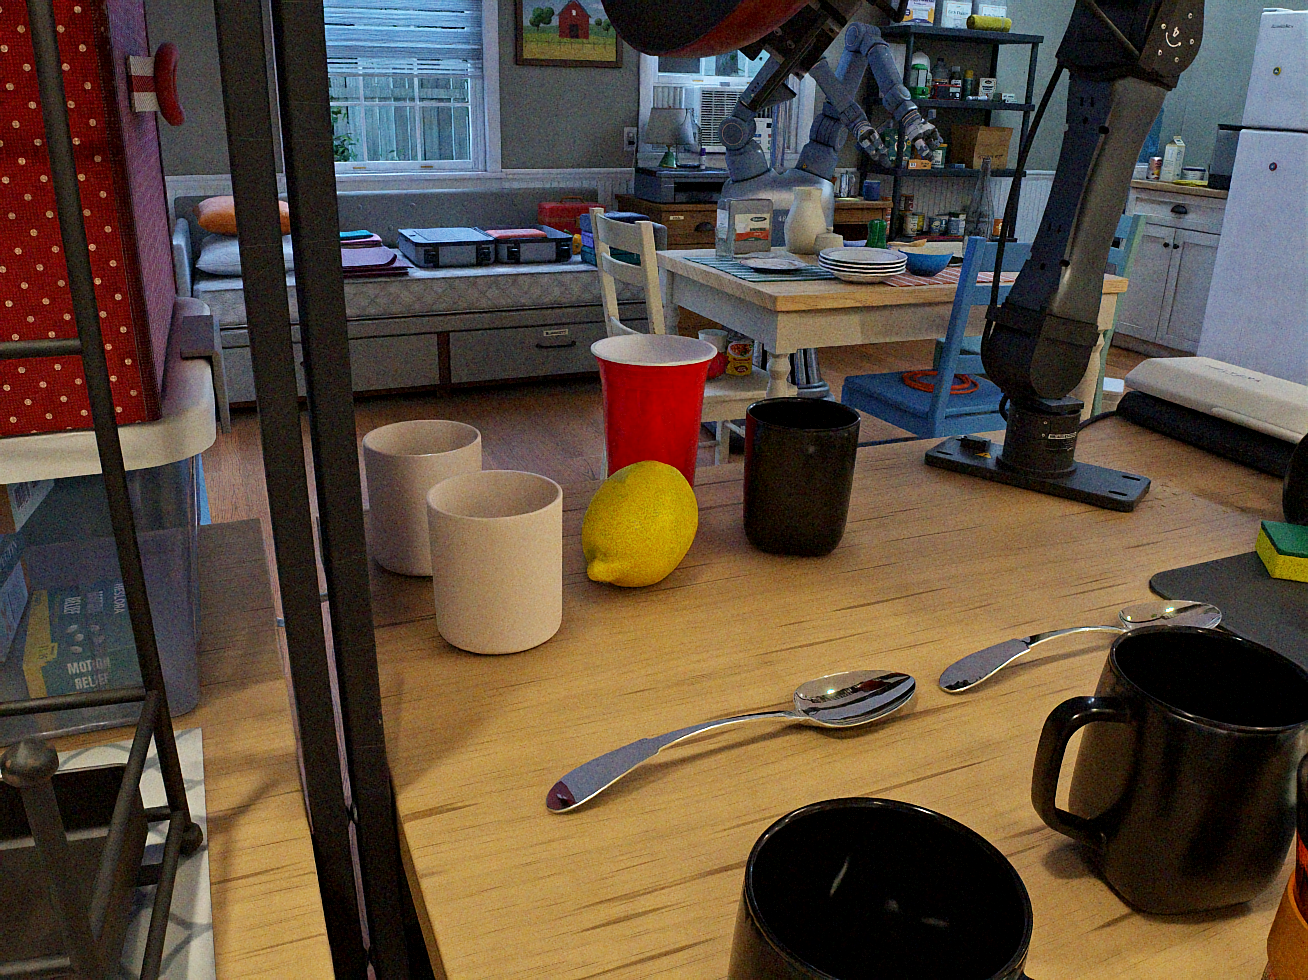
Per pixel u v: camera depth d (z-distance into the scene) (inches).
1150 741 15.16
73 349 13.65
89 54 15.12
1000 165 223.93
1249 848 15.24
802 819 12.54
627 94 198.90
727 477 35.02
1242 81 199.69
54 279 16.06
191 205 172.09
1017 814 18.59
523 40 187.30
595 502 26.18
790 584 27.40
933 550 29.68
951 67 224.83
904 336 107.98
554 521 23.13
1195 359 42.82
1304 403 36.37
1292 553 27.55
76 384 16.76
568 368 173.70
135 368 17.02
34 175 15.41
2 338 16.07
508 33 186.21
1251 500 34.10
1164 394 40.43
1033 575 28.22
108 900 11.63
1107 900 16.52
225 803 18.36
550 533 23.07
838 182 223.65
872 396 112.77
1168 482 35.58
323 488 16.05
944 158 217.12
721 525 31.08
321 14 13.65
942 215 231.97
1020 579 27.97
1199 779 14.74
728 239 123.37
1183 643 17.27
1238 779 14.61
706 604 26.22
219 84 170.62
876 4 26.20
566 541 29.72
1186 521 32.19
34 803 9.83
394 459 25.87
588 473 137.02
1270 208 166.89
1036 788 16.05
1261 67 164.52
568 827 18.06
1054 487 33.94
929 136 127.73
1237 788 14.67
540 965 15.10
